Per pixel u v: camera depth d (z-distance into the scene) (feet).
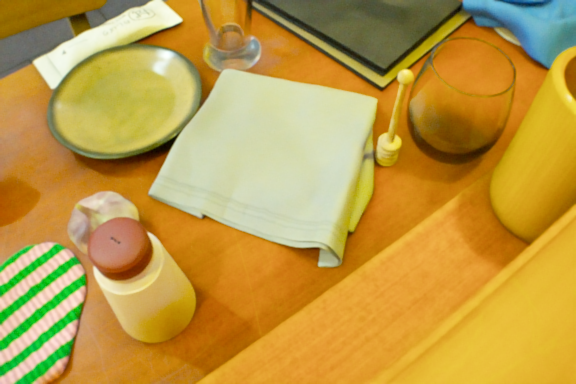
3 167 1.530
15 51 5.395
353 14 1.833
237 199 1.449
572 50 1.024
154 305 1.098
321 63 1.776
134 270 0.992
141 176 1.511
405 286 1.226
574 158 0.996
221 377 1.106
